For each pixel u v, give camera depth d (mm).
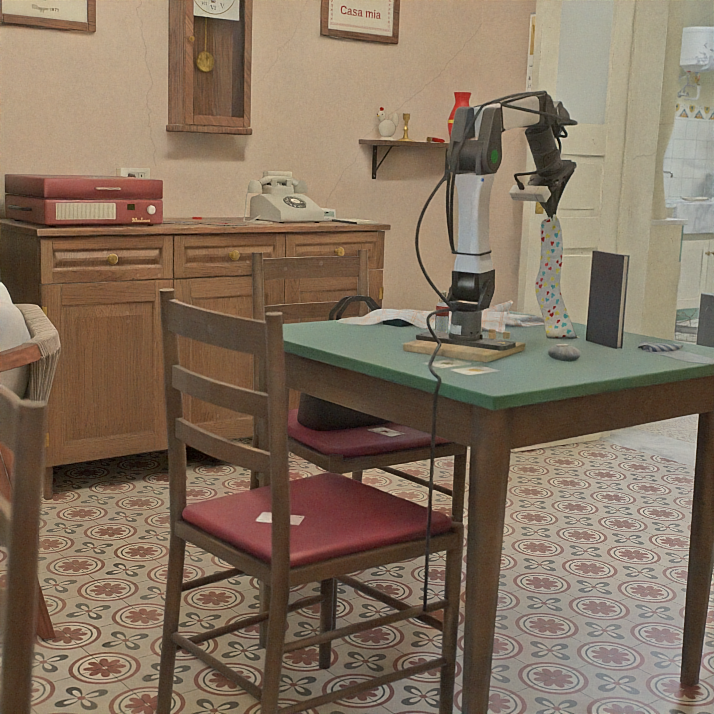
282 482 1831
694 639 2432
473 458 1938
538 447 4410
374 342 2320
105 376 3580
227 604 2804
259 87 4288
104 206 3509
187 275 3704
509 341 2231
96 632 2615
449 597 2126
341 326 2518
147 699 2307
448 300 2243
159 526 3361
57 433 3507
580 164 4272
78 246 3446
